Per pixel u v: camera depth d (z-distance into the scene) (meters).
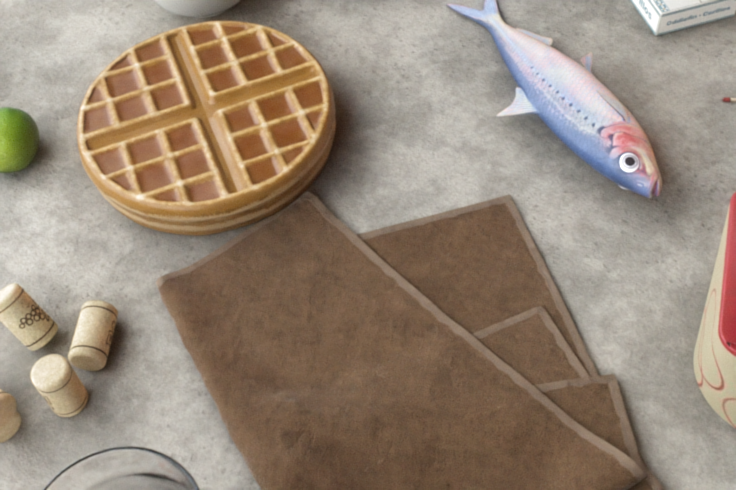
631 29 0.729
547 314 0.580
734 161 0.647
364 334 0.580
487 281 0.599
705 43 0.715
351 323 0.585
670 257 0.605
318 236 0.627
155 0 0.741
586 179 0.646
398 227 0.629
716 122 0.669
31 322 0.574
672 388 0.552
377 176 0.659
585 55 0.676
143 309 0.606
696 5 0.709
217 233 0.638
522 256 0.609
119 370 0.581
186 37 0.696
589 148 0.623
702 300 0.585
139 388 0.573
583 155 0.627
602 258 0.608
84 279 0.622
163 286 0.600
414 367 0.561
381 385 0.555
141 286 0.616
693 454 0.528
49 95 0.725
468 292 0.595
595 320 0.582
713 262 0.601
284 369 0.569
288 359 0.573
